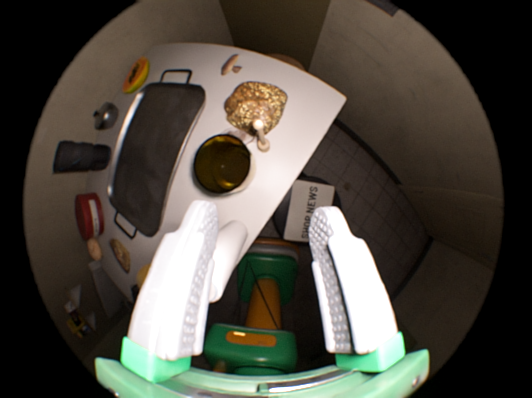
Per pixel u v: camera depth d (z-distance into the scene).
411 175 0.643
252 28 0.333
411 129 0.383
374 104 0.456
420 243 0.968
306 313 1.153
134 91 0.201
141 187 0.261
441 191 0.428
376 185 0.925
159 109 0.229
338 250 0.050
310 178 0.522
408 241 0.975
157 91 0.221
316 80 0.207
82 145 0.140
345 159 0.915
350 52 0.271
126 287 0.339
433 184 0.482
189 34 0.255
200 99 0.224
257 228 0.262
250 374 0.208
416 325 0.499
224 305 1.186
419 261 0.950
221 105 0.228
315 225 0.078
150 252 0.292
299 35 0.305
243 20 0.279
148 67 0.180
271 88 0.187
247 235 0.252
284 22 0.251
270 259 0.794
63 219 0.179
